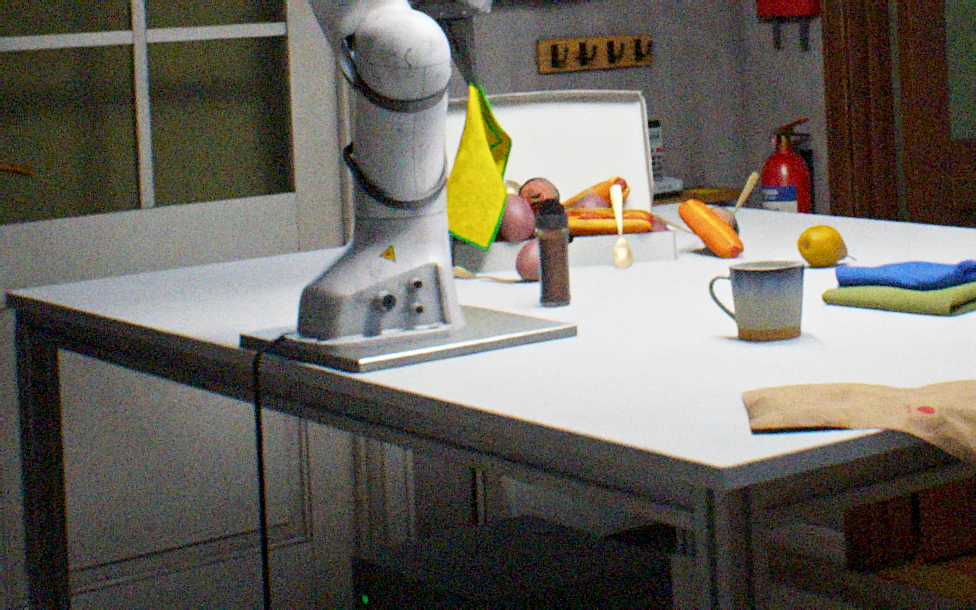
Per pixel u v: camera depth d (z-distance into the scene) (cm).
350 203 420.4
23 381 312.8
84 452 388.3
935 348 231.7
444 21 305.0
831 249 296.6
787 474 184.8
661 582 284.4
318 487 418.1
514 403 211.9
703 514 184.2
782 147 457.8
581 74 451.6
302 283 307.8
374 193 246.9
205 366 262.8
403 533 419.8
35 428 310.9
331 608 419.3
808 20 461.2
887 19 458.4
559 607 273.9
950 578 444.6
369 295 243.7
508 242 310.5
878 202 453.8
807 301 269.0
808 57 461.7
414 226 247.9
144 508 395.4
